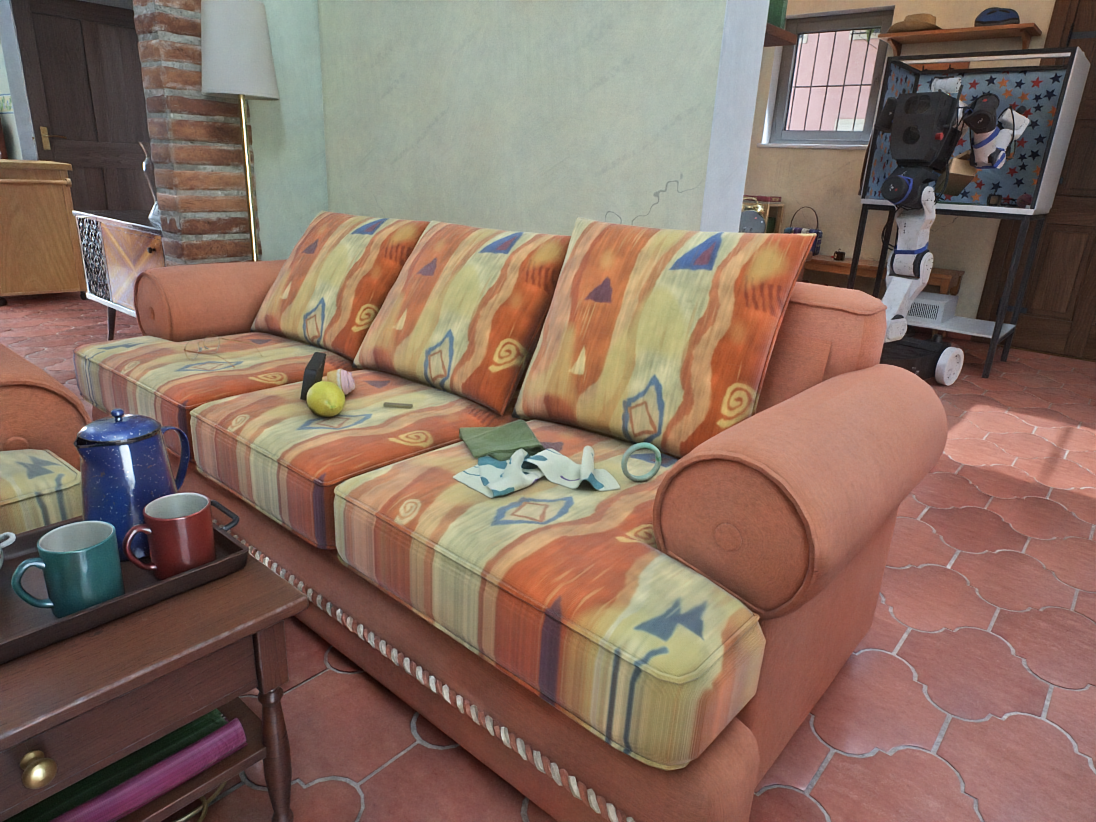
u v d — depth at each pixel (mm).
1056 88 3866
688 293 1335
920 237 3537
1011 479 2537
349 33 2473
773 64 5260
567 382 1451
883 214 4989
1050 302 4476
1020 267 4536
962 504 2317
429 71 2261
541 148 2038
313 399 1438
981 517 2233
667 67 1733
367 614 1272
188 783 946
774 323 1301
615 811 944
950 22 4493
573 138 1958
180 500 993
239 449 1414
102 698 772
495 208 2205
